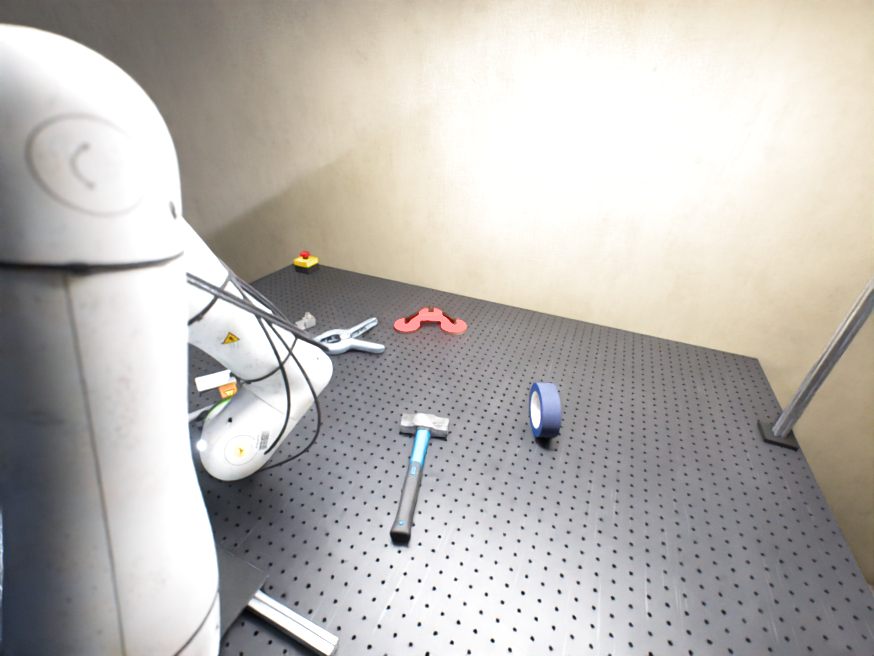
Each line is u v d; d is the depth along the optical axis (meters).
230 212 1.854
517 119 1.193
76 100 0.167
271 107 1.505
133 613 0.257
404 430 0.837
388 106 1.328
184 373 0.262
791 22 0.891
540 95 1.141
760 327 1.202
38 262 0.176
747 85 0.965
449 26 1.150
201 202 1.898
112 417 0.217
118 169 0.185
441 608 0.561
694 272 1.201
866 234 1.009
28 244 0.172
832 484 1.345
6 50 0.156
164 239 0.217
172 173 0.218
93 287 0.191
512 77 1.147
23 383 0.191
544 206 1.281
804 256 1.079
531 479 0.755
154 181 0.203
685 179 1.100
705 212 1.118
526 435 0.853
